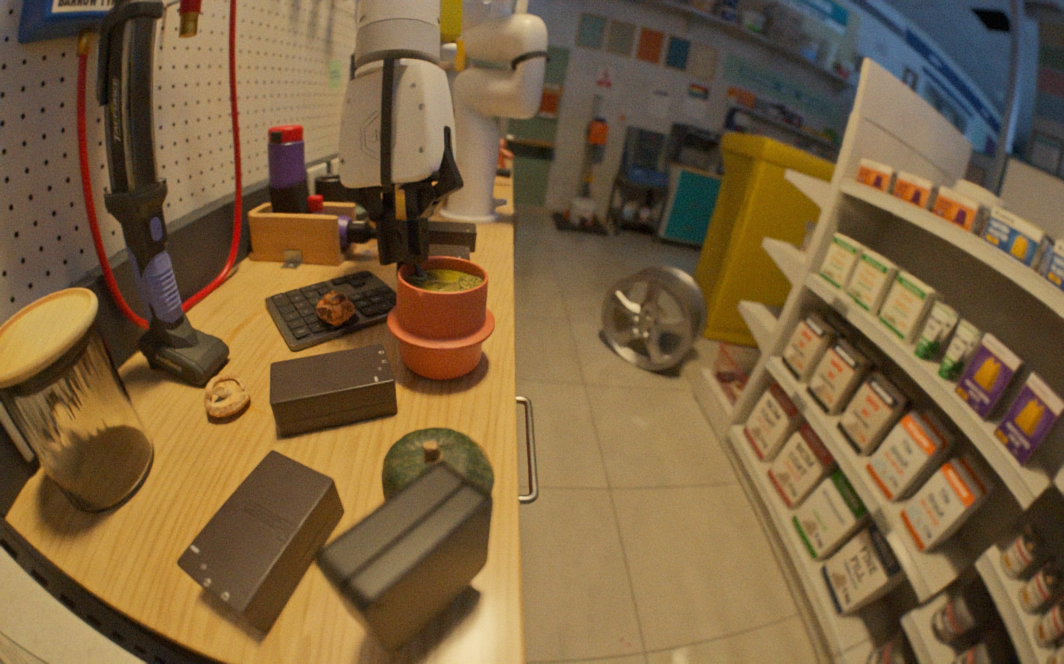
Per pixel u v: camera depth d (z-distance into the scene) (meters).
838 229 1.080
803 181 1.185
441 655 0.160
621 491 1.331
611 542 1.144
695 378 2.019
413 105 0.267
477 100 0.656
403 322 0.327
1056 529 0.283
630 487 1.351
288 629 0.149
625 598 0.975
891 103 0.841
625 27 3.348
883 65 3.324
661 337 2.350
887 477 0.749
